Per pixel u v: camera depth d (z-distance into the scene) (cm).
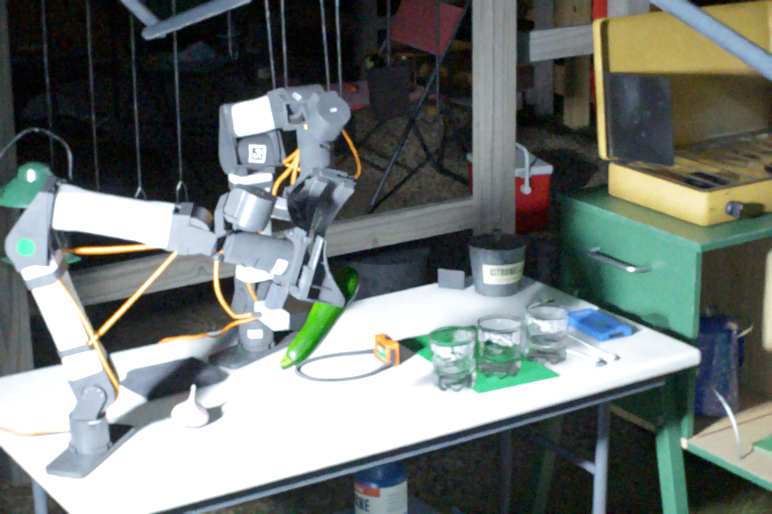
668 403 331.3
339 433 273.9
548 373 297.2
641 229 331.0
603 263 344.9
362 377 296.7
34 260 252.2
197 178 719.8
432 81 656.7
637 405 343.7
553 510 406.3
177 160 748.9
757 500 410.0
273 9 1026.3
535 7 802.3
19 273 411.0
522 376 296.0
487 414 283.2
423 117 823.8
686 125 362.7
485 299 336.7
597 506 324.2
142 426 277.3
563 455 331.1
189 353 309.7
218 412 282.8
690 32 359.3
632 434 449.7
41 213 249.7
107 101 873.1
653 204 338.8
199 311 554.7
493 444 449.7
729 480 425.4
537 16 802.3
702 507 405.0
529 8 825.1
